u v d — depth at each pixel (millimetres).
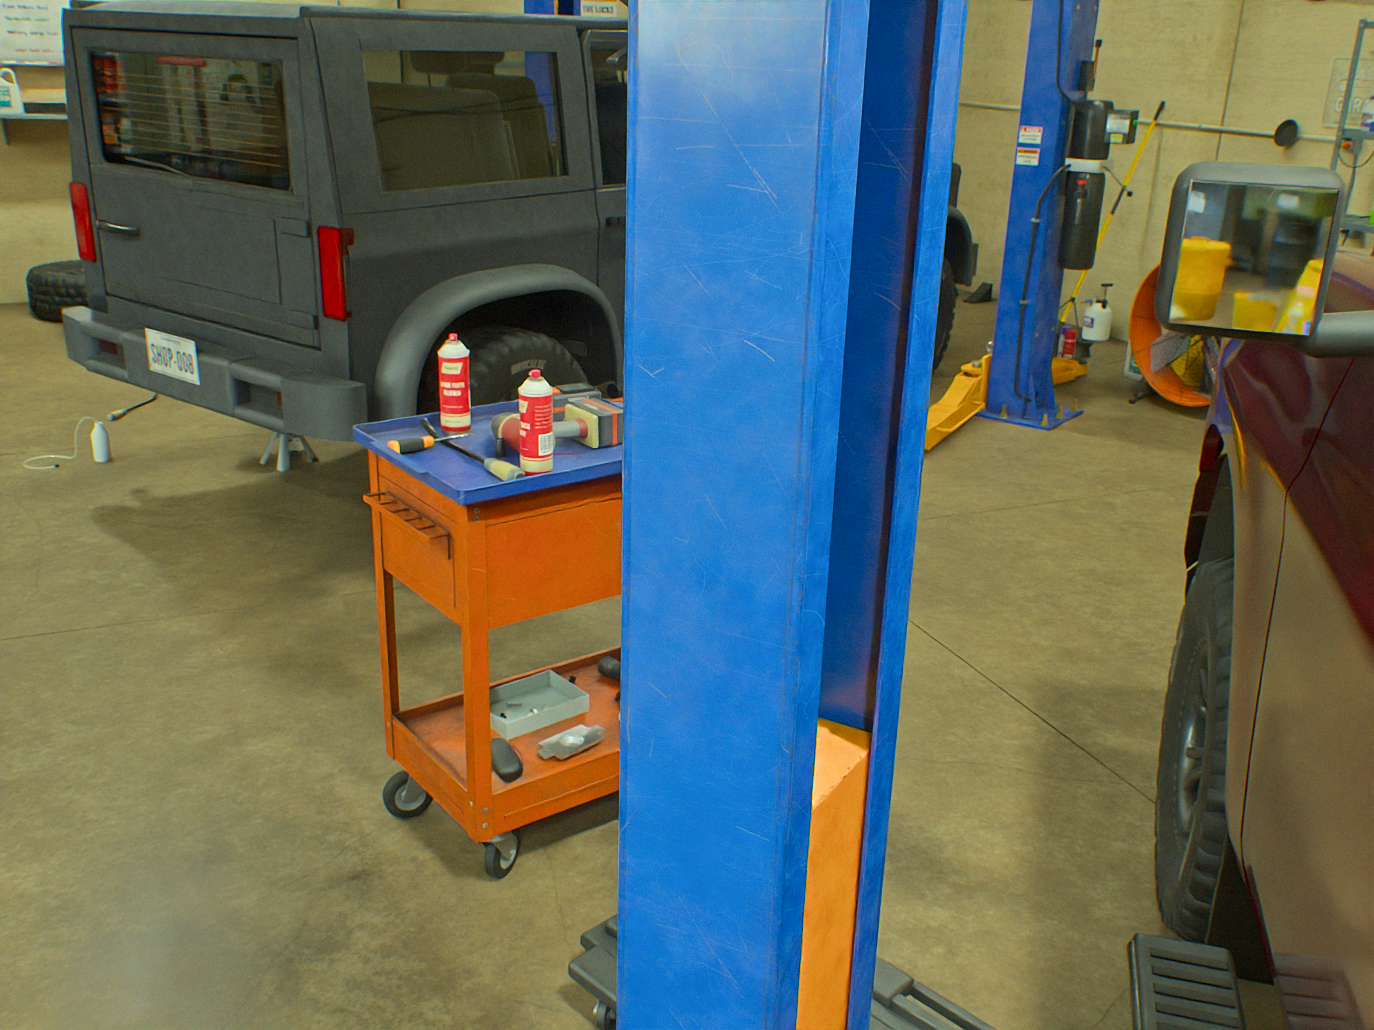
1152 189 8234
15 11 8176
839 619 1566
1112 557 4982
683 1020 1478
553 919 2869
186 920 2835
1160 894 2907
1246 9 7423
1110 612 4501
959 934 2862
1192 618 2921
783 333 1163
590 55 4885
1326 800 1600
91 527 4972
